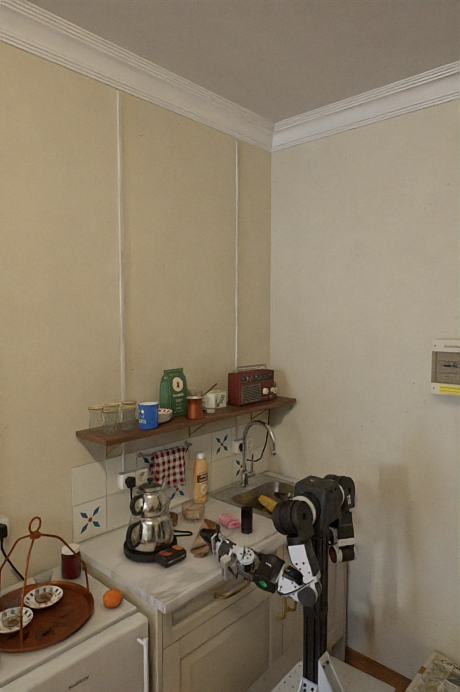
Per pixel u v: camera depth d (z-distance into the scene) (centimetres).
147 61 188.7
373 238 227.5
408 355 218.8
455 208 202.0
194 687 165.4
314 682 162.5
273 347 271.4
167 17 161.4
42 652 132.9
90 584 166.4
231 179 242.9
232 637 179.3
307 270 253.5
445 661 208.3
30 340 170.0
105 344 192.9
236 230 246.4
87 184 183.6
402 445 222.8
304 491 157.2
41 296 172.3
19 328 167.0
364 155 228.5
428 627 218.7
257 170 257.6
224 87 210.9
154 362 211.8
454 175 201.6
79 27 166.8
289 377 264.9
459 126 199.3
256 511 218.0
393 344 223.3
